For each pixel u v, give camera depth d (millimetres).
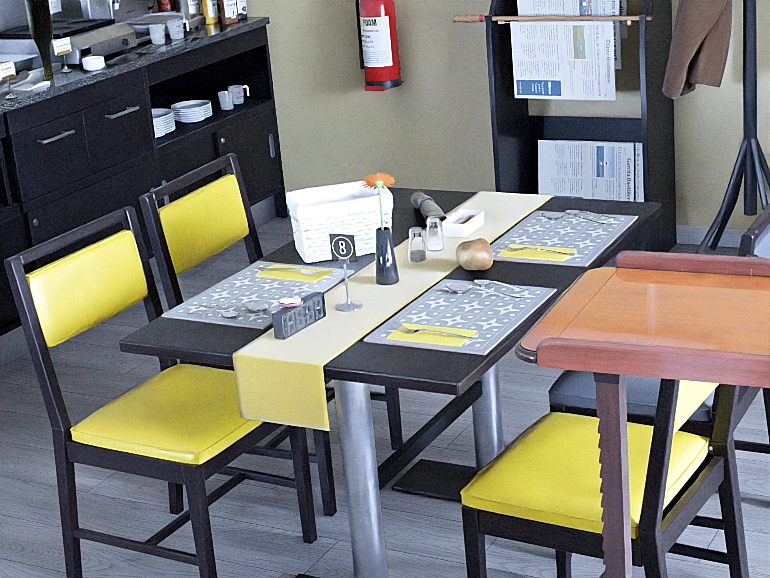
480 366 2802
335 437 4330
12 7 5887
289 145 6499
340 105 6304
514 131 5764
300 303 3024
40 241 5173
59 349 5235
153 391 3572
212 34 5958
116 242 3618
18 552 3826
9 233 5063
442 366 2807
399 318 3062
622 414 2333
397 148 6242
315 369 2869
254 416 2984
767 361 1981
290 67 6360
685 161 5653
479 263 3285
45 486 4185
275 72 6405
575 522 2844
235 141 6186
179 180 3902
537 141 5885
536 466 3010
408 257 3457
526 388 4550
